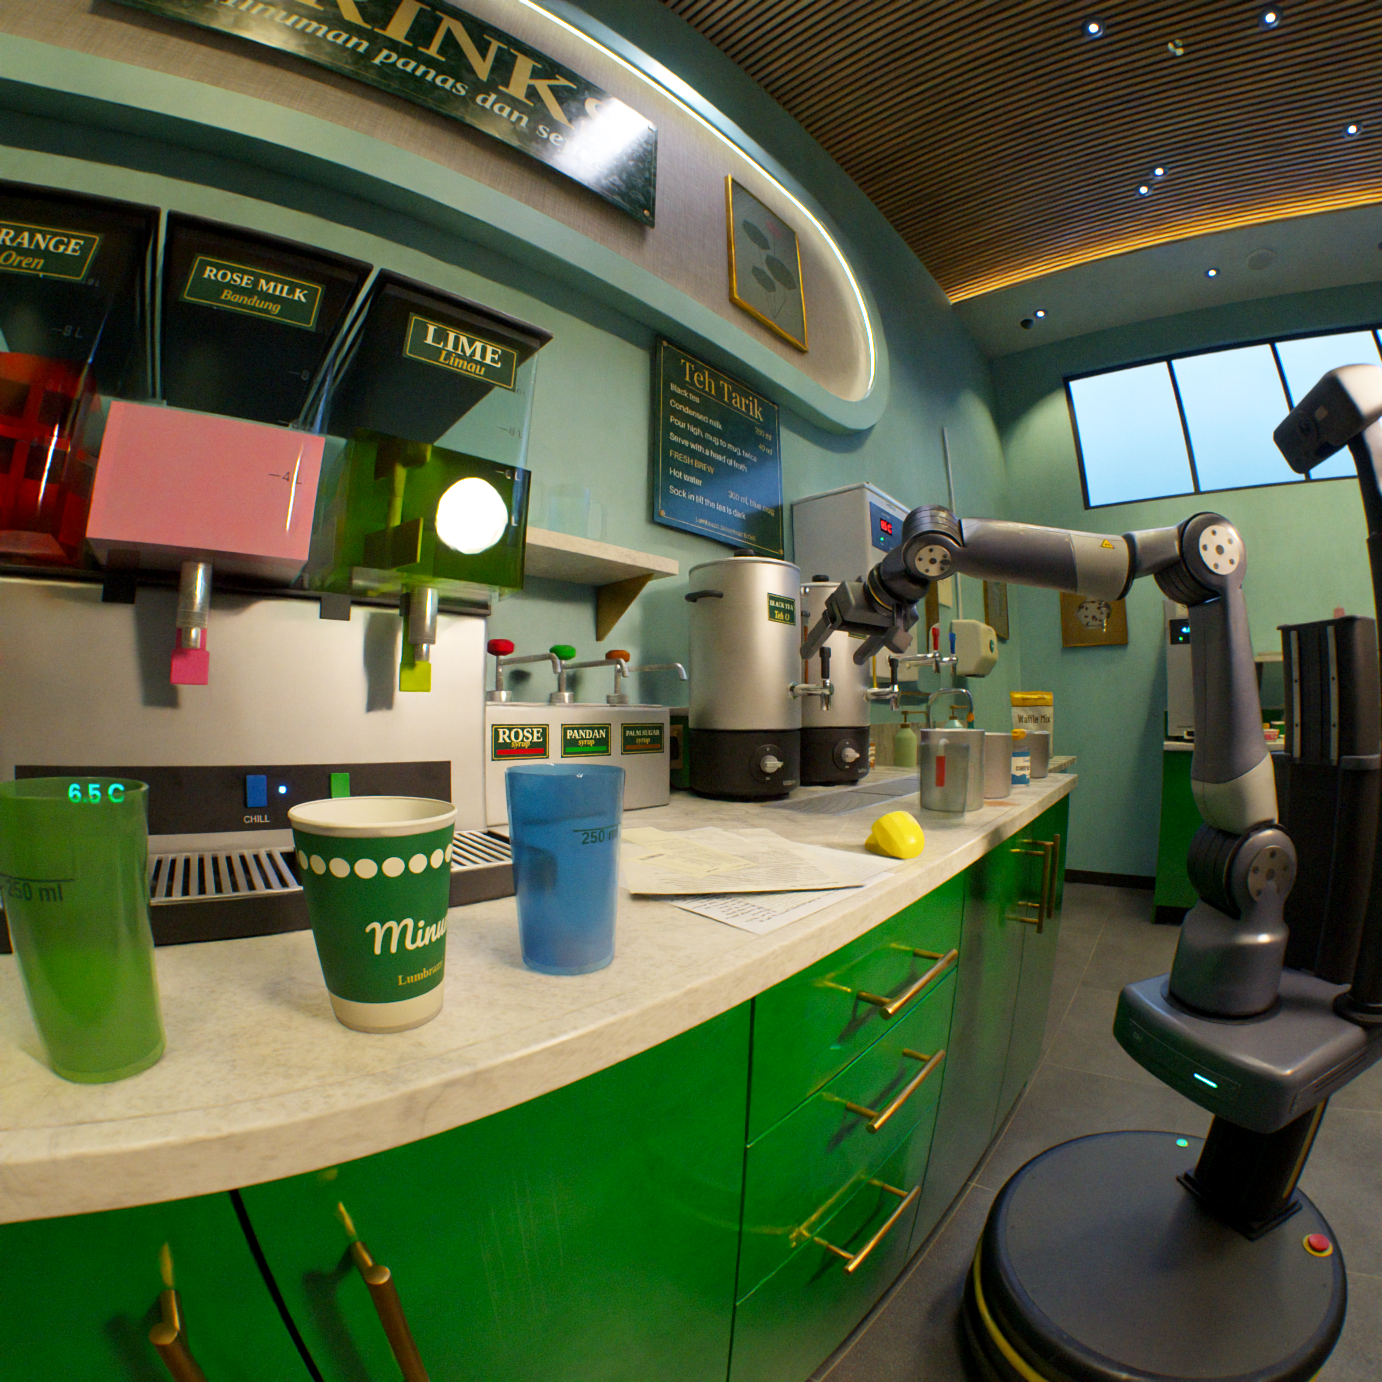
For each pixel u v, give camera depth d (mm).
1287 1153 419
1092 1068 1275
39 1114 112
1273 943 431
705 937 394
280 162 627
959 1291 667
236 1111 159
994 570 594
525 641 1010
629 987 314
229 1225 149
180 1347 93
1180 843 2154
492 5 869
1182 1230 475
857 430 1808
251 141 565
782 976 379
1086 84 1335
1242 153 1318
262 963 291
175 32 439
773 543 1484
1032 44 1242
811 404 1592
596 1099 290
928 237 2478
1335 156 1072
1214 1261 396
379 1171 202
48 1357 73
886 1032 550
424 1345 193
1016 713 2189
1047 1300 446
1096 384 2984
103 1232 111
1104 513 2962
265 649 467
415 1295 198
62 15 298
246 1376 126
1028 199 2064
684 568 1289
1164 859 2202
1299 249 1621
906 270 2483
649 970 338
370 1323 178
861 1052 508
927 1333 590
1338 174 1139
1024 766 1098
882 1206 579
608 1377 272
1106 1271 460
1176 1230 480
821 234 1859
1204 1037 430
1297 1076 319
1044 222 2187
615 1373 277
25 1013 164
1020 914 943
